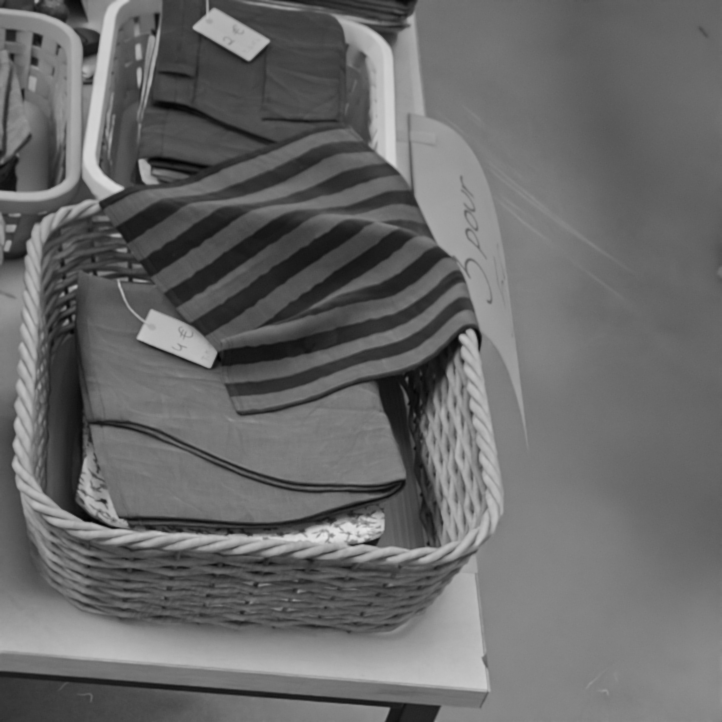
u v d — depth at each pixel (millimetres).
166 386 1422
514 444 2601
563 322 2795
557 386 2697
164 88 1585
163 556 1252
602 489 2570
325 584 1291
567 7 3393
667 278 2909
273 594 1305
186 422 1395
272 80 1617
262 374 1454
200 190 1496
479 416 1359
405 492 1462
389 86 1649
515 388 1717
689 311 2864
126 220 1449
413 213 1549
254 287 1477
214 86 1605
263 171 1530
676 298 2880
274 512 1357
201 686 1342
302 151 1545
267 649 1343
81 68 1625
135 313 1458
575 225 2960
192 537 1235
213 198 1487
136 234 1453
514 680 2317
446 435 1432
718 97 3278
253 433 1408
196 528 1346
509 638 2362
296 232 1473
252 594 1301
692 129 3197
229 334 1467
